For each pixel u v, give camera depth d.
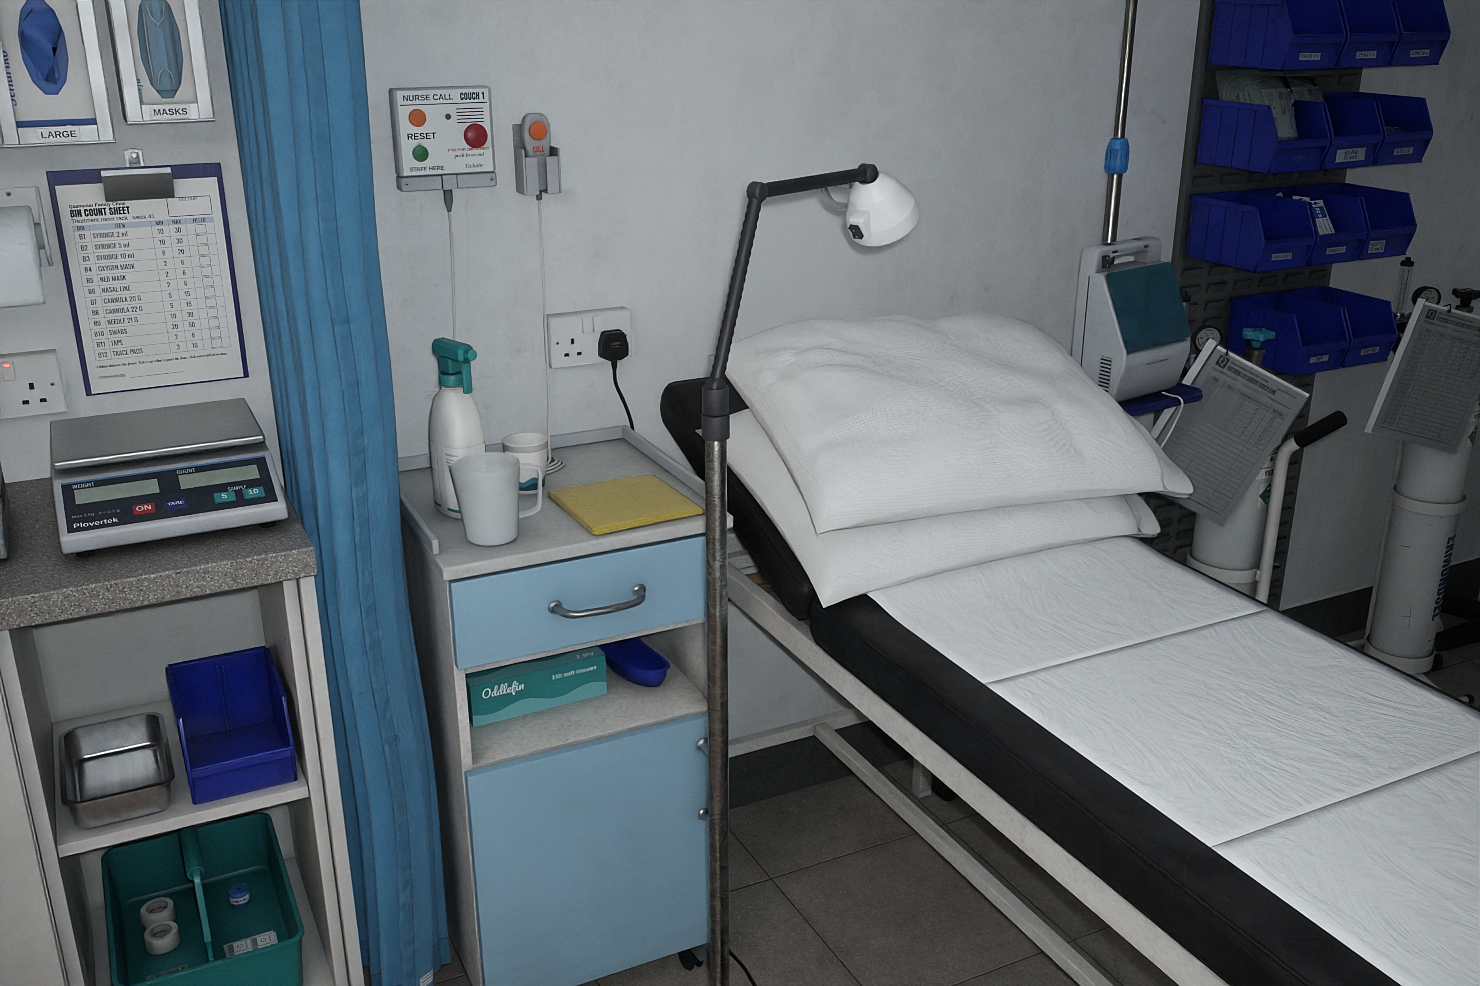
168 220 1.919
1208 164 2.747
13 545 1.718
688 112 2.231
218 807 1.843
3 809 1.681
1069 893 2.484
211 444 1.797
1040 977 2.272
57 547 1.712
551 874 2.037
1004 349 2.046
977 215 2.558
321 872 1.932
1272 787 1.445
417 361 2.158
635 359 2.330
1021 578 1.951
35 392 1.890
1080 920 2.412
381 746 1.901
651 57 2.173
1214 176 2.757
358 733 1.882
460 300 2.158
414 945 1.988
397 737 1.877
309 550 1.712
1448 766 1.484
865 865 2.564
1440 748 1.519
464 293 2.157
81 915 1.979
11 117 1.736
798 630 2.009
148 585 1.635
